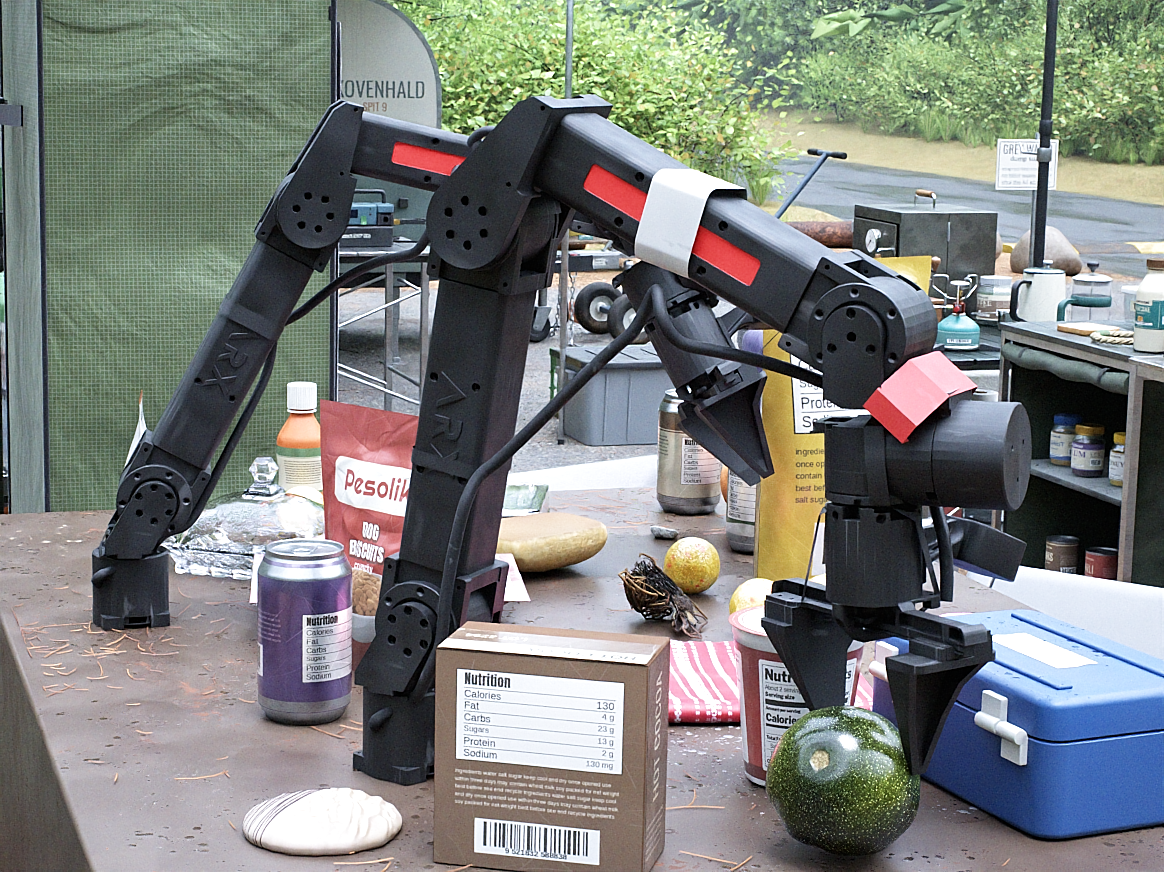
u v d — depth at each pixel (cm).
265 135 244.3
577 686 133.6
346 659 164.6
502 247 142.0
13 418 278.0
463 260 143.2
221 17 240.8
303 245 184.7
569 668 133.6
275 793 149.4
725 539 227.8
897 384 133.3
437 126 1012.8
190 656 181.3
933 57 2911.0
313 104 245.6
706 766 157.0
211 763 155.2
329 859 137.8
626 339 141.0
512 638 137.5
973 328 569.6
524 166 140.5
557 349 864.1
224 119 242.4
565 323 836.6
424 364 822.6
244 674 176.6
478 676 135.0
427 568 149.7
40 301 243.1
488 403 146.2
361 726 164.2
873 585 136.2
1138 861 140.6
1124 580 494.9
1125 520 492.7
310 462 226.2
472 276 145.2
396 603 150.2
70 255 240.2
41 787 175.3
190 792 149.3
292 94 244.5
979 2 2940.8
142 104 239.5
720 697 169.5
